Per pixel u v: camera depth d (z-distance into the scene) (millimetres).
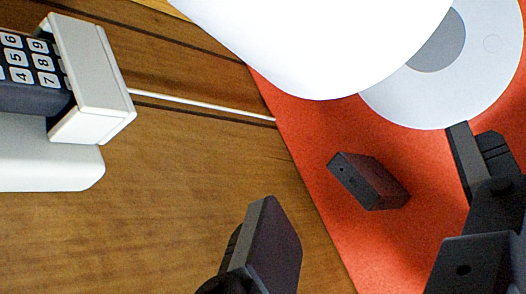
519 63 537
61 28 320
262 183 582
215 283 133
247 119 623
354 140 623
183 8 297
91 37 341
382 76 321
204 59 609
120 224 388
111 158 412
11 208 317
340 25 289
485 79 537
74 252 342
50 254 326
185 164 487
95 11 482
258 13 282
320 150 643
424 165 588
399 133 599
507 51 525
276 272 152
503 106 547
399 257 605
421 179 590
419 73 569
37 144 313
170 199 447
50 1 434
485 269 89
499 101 548
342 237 635
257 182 574
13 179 300
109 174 402
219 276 139
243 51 327
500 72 530
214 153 534
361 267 626
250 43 310
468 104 547
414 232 596
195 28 628
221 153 544
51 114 317
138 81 487
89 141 345
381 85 589
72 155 333
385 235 612
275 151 642
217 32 312
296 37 297
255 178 575
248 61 345
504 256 90
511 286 95
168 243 420
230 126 584
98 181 389
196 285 423
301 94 362
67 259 335
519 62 537
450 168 575
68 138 328
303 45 302
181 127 509
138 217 406
